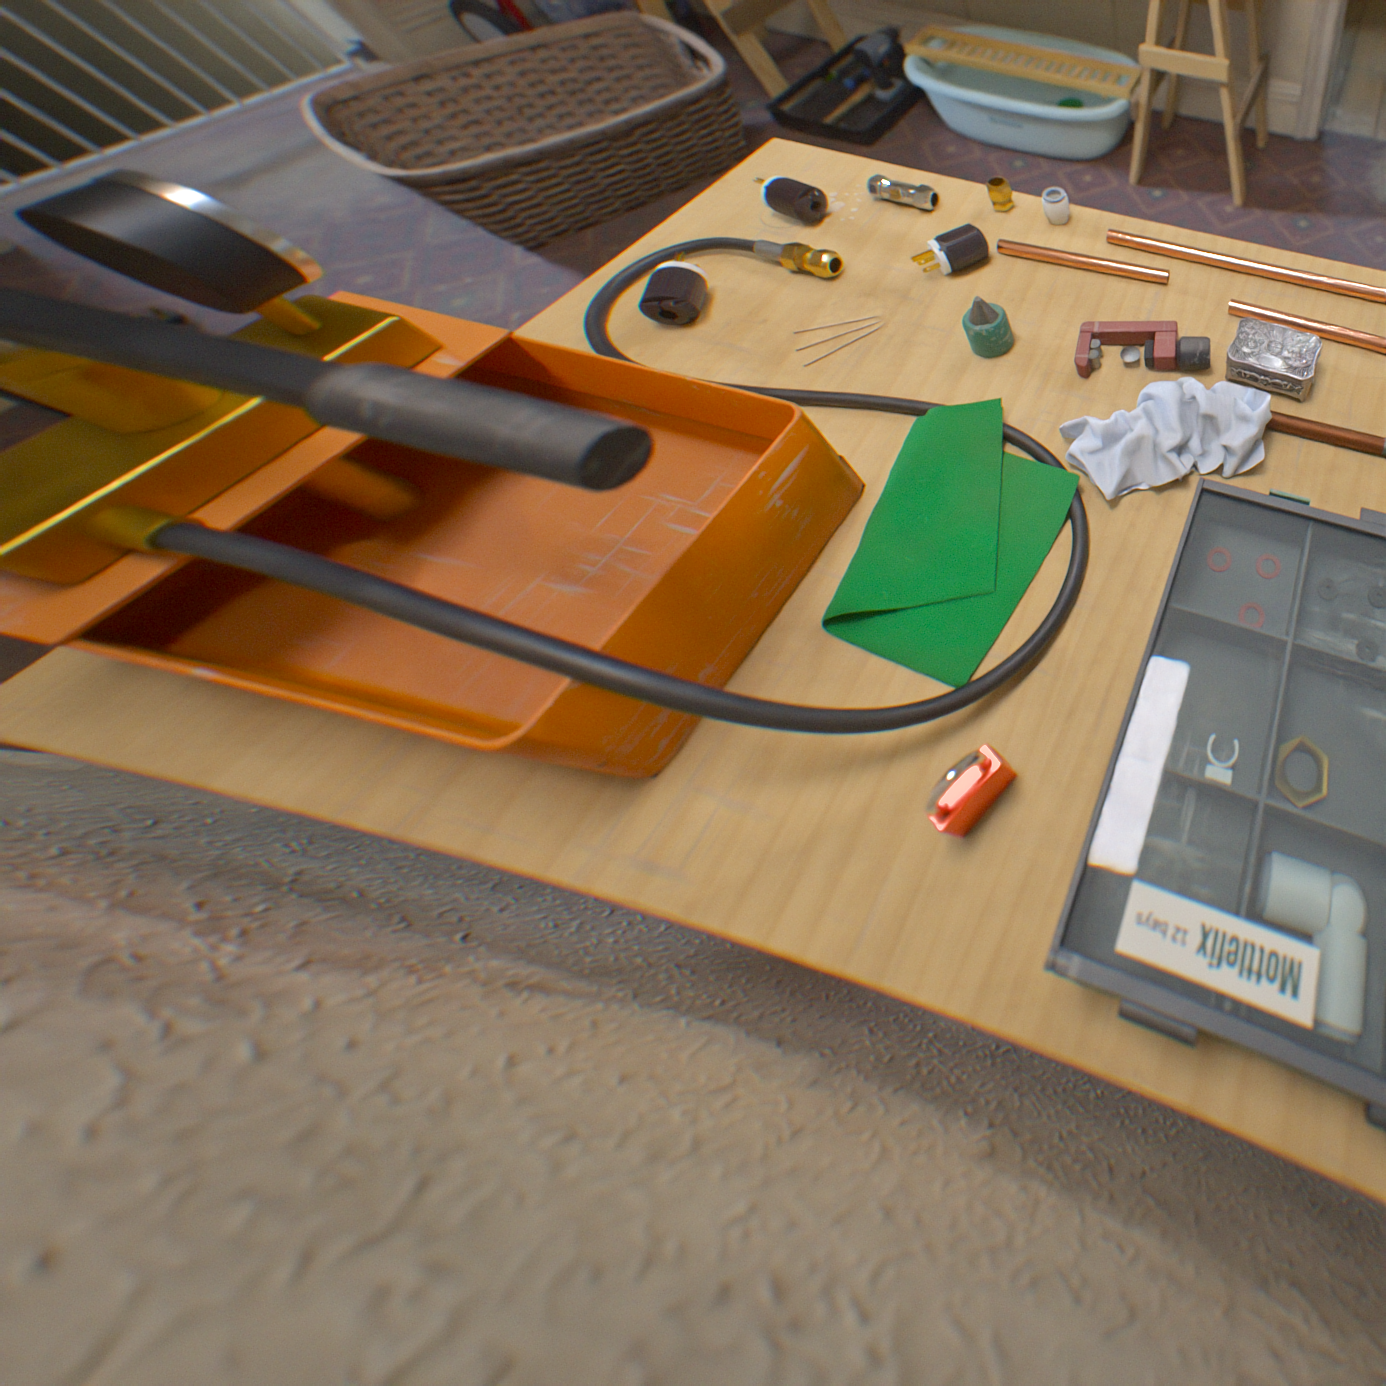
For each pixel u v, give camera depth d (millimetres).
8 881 347
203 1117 216
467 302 1664
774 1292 203
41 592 356
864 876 381
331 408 280
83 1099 215
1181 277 691
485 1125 239
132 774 597
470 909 446
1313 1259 346
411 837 391
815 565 486
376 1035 277
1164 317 654
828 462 472
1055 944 319
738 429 496
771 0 2153
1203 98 2281
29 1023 245
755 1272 208
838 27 2410
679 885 378
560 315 621
